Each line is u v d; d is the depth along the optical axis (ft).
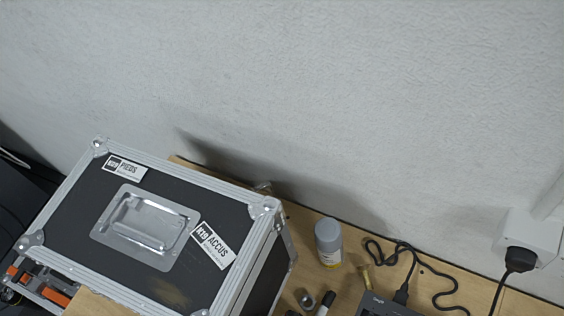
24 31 3.102
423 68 1.674
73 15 2.585
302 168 2.876
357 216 3.111
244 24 1.942
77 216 2.507
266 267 2.535
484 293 2.856
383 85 1.856
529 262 2.072
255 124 2.670
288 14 1.766
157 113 3.227
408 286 2.875
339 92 2.033
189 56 2.372
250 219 2.348
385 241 3.117
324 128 2.349
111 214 2.491
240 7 1.862
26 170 7.197
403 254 3.054
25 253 2.433
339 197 2.986
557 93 1.490
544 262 2.127
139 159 2.642
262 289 2.597
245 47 2.077
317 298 2.987
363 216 3.064
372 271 3.026
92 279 2.302
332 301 2.926
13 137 6.463
